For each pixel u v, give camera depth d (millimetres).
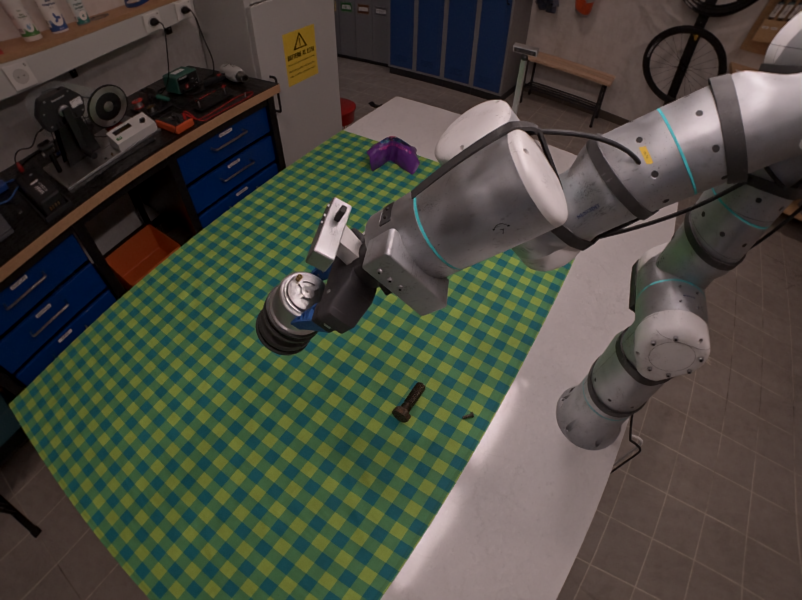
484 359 975
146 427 851
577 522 734
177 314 1053
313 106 2343
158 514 732
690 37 2511
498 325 1036
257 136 1828
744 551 1272
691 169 357
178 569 667
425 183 407
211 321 1039
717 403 1695
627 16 2706
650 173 379
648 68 2798
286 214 1301
